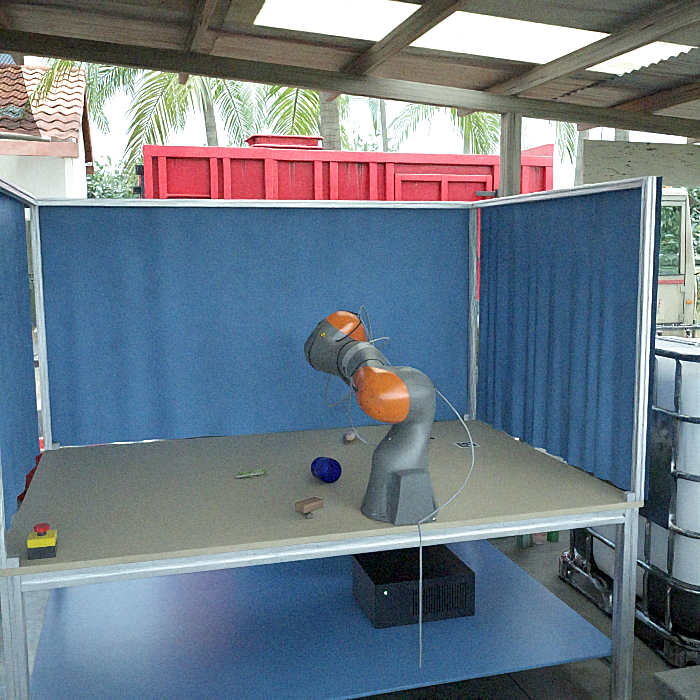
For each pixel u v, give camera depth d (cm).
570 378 292.4
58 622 287.1
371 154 657.8
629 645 258.1
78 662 258.9
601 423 274.0
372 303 357.3
